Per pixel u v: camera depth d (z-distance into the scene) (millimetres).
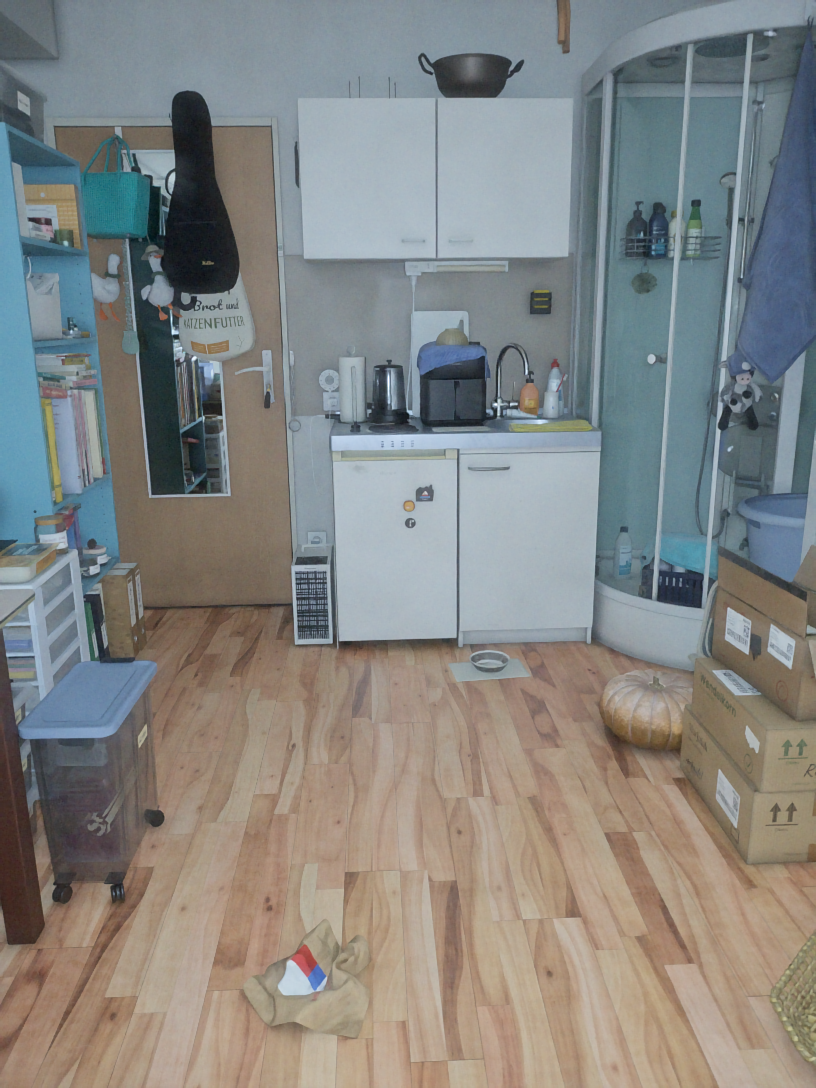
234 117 3347
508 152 3164
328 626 3387
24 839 1748
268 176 3408
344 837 2146
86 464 2854
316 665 3204
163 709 2858
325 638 3388
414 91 3360
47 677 2248
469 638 3388
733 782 2085
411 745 2601
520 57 3347
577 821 2203
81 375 2826
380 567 3245
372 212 3196
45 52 3183
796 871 1996
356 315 3562
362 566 3240
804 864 2021
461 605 3300
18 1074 1483
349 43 3306
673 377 3650
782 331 2591
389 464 3145
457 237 3233
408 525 3202
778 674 2016
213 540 3779
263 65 3312
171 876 2004
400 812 2251
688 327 3599
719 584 2270
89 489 2857
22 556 2240
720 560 2251
